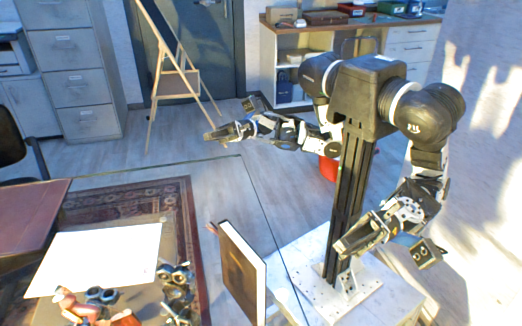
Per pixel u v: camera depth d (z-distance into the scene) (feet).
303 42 11.637
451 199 4.043
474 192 3.701
